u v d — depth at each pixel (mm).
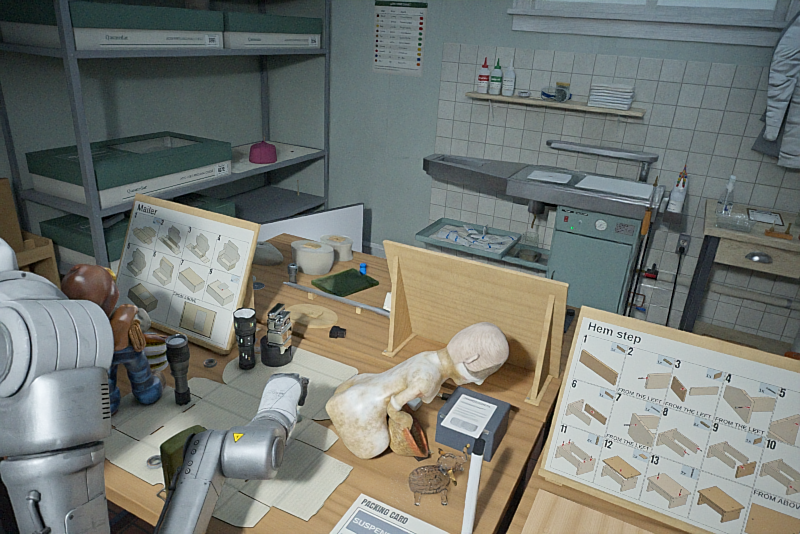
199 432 952
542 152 3319
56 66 2739
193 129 3575
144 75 3177
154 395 1210
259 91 4025
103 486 620
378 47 3580
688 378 1003
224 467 835
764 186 2862
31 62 2634
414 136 3669
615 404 1047
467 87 3399
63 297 667
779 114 2453
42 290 643
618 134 3098
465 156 3546
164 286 1507
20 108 2638
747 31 2685
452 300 1380
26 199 2667
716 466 975
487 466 1107
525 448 1161
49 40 2318
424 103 3564
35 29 2336
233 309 1411
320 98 3902
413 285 1410
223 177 3133
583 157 3222
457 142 3540
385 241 1347
